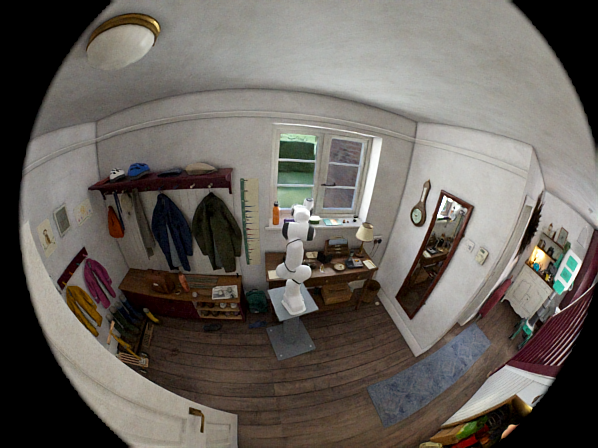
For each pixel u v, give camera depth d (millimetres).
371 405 1018
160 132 1131
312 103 1382
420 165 1711
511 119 427
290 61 670
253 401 1005
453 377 1068
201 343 1442
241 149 1424
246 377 1233
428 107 982
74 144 480
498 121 562
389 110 1489
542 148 380
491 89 331
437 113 1040
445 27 179
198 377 1064
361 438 674
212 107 1193
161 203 1336
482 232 1014
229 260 1763
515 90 216
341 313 2154
